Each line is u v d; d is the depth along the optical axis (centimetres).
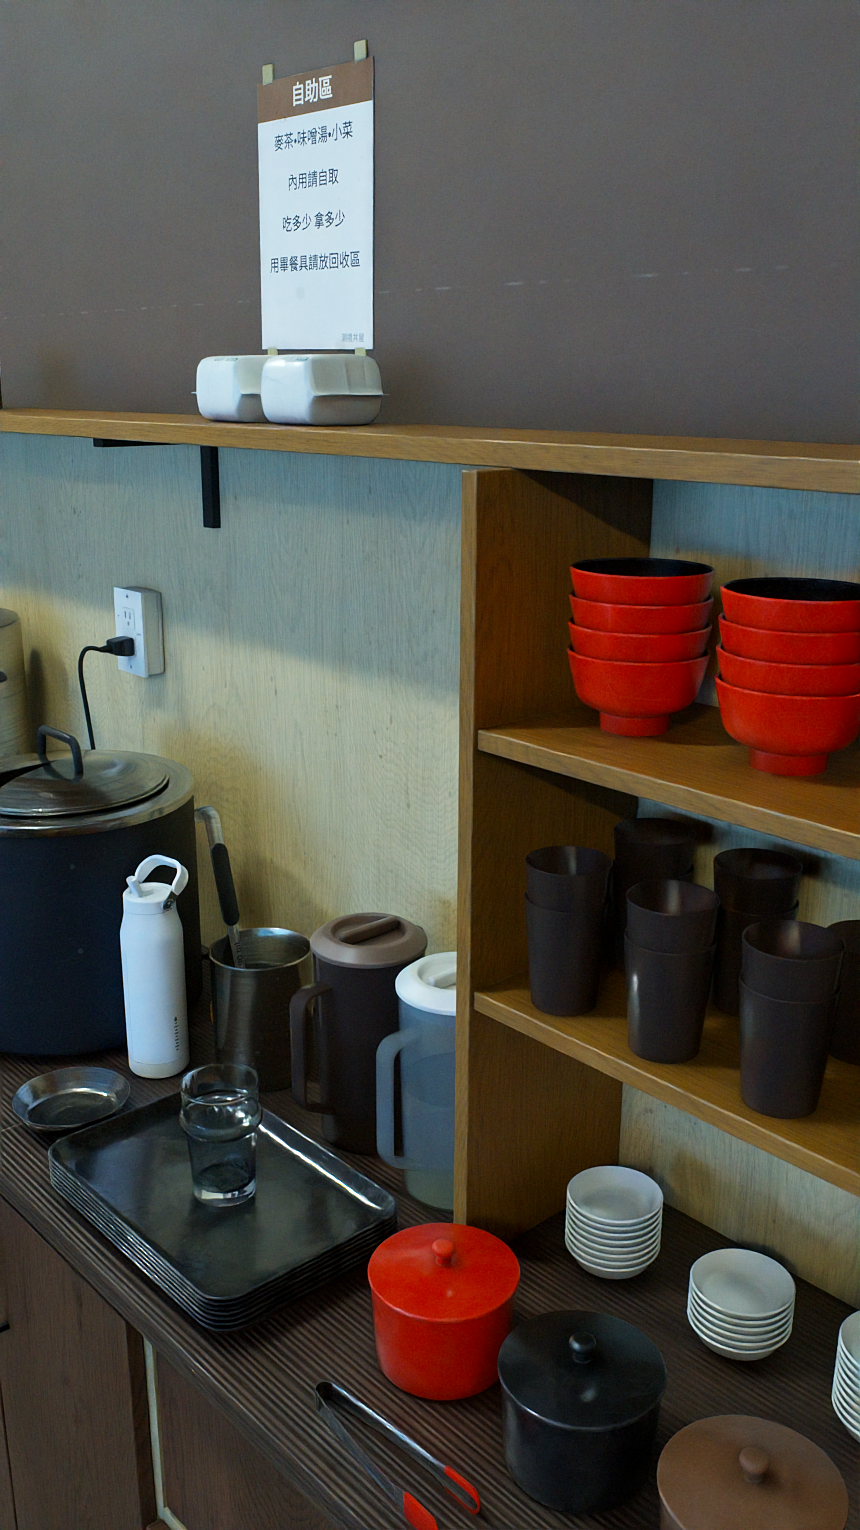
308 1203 129.2
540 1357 100.5
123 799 159.8
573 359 126.0
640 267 118.4
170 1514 128.8
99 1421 132.8
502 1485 100.4
